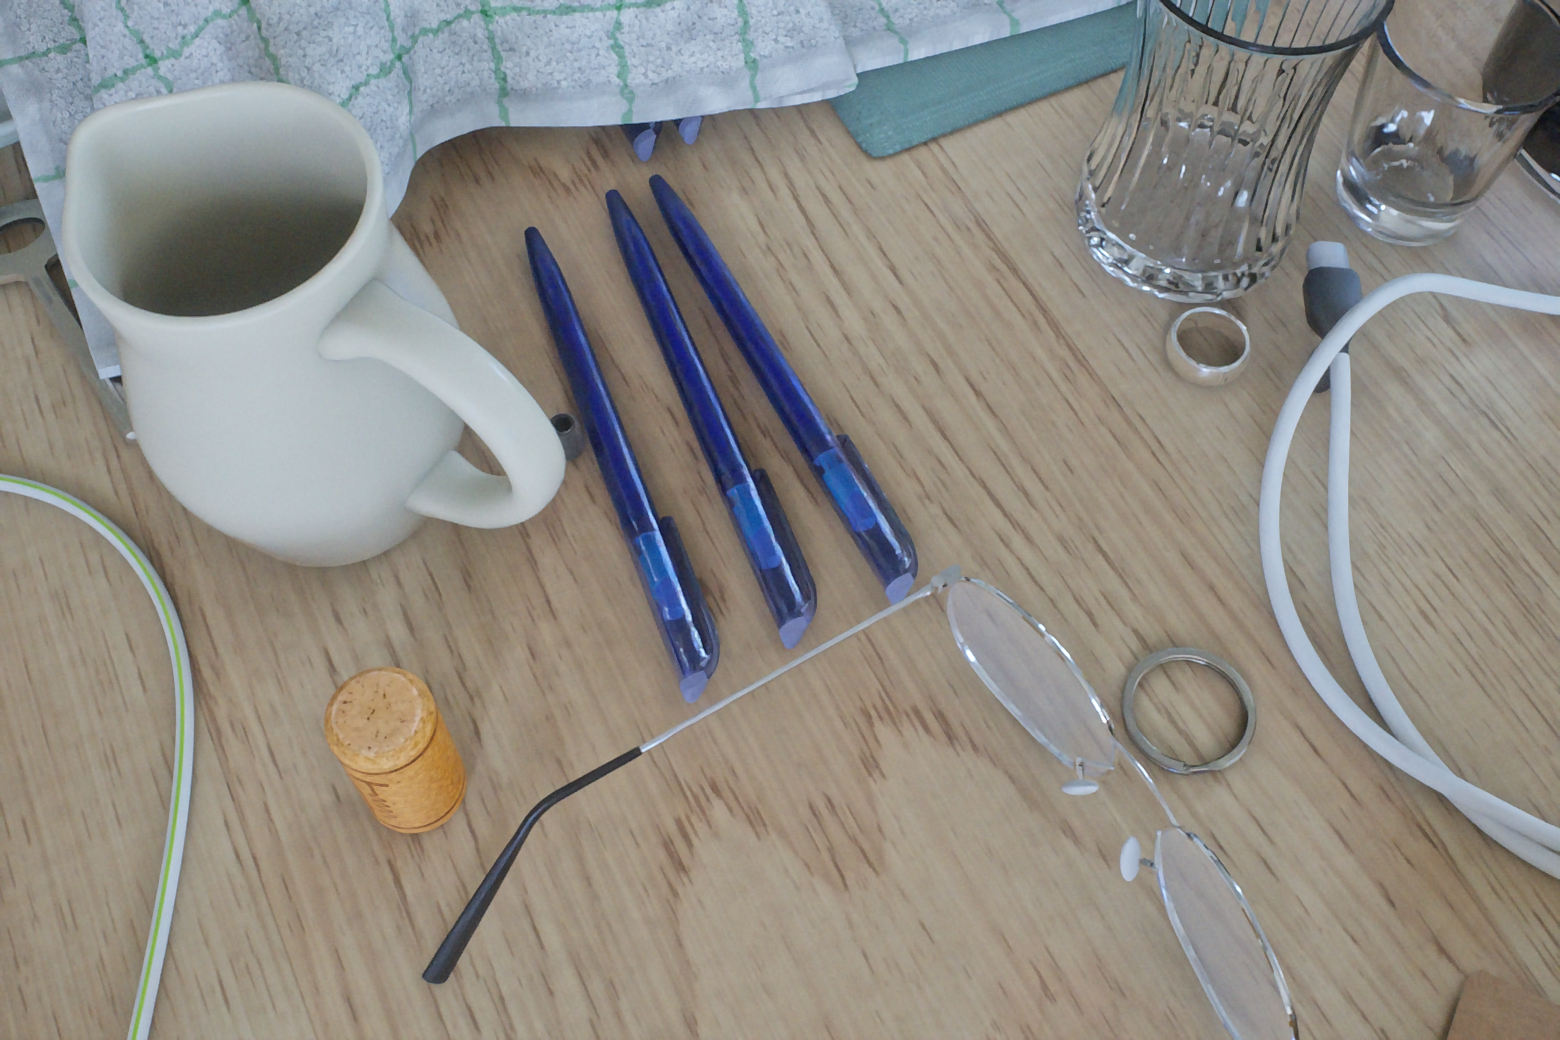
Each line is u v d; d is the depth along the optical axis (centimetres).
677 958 32.4
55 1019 31.7
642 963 32.4
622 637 36.2
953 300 41.0
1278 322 40.7
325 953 32.5
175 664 35.4
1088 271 41.5
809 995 32.1
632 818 34.0
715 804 34.1
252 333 28.7
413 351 29.0
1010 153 43.6
